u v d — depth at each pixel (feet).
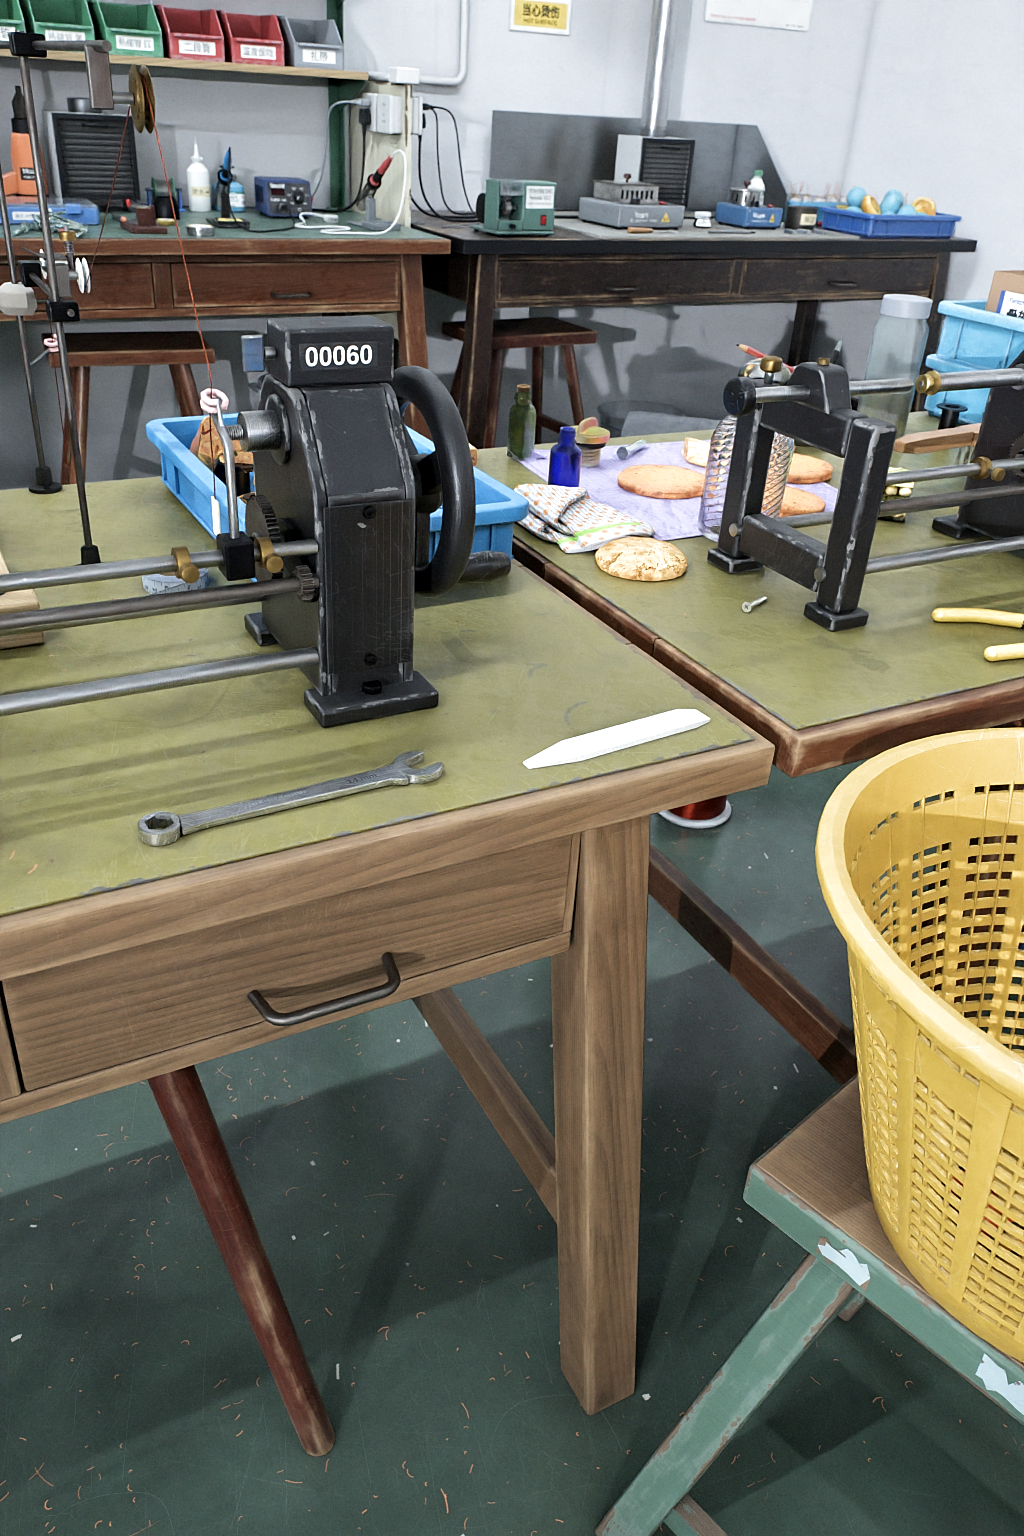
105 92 2.079
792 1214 2.601
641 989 2.892
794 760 2.626
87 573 2.161
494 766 2.403
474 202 11.482
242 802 2.197
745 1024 5.245
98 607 2.205
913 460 4.728
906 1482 3.529
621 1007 2.885
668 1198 4.391
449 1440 3.560
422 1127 4.622
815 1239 2.570
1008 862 2.752
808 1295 2.718
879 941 1.972
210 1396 3.636
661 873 4.977
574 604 3.207
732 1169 4.527
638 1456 3.551
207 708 2.551
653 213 10.391
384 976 2.506
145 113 2.095
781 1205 2.619
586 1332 3.449
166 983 2.237
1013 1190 1.941
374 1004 2.537
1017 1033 5.296
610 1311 3.447
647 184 10.561
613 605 3.217
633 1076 3.024
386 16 10.317
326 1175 4.393
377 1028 5.090
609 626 3.218
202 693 2.611
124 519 3.579
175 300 8.561
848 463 2.964
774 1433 3.636
